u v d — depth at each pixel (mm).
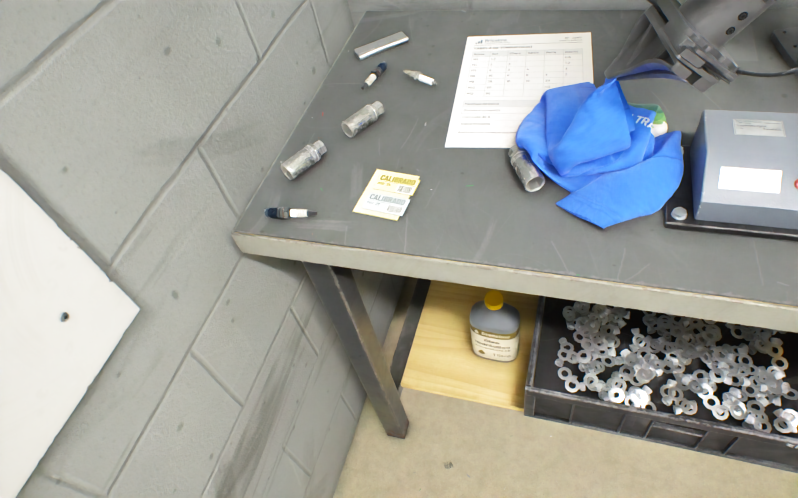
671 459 1294
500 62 891
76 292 523
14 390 474
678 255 603
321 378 1198
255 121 832
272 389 987
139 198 625
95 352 553
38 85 492
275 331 973
